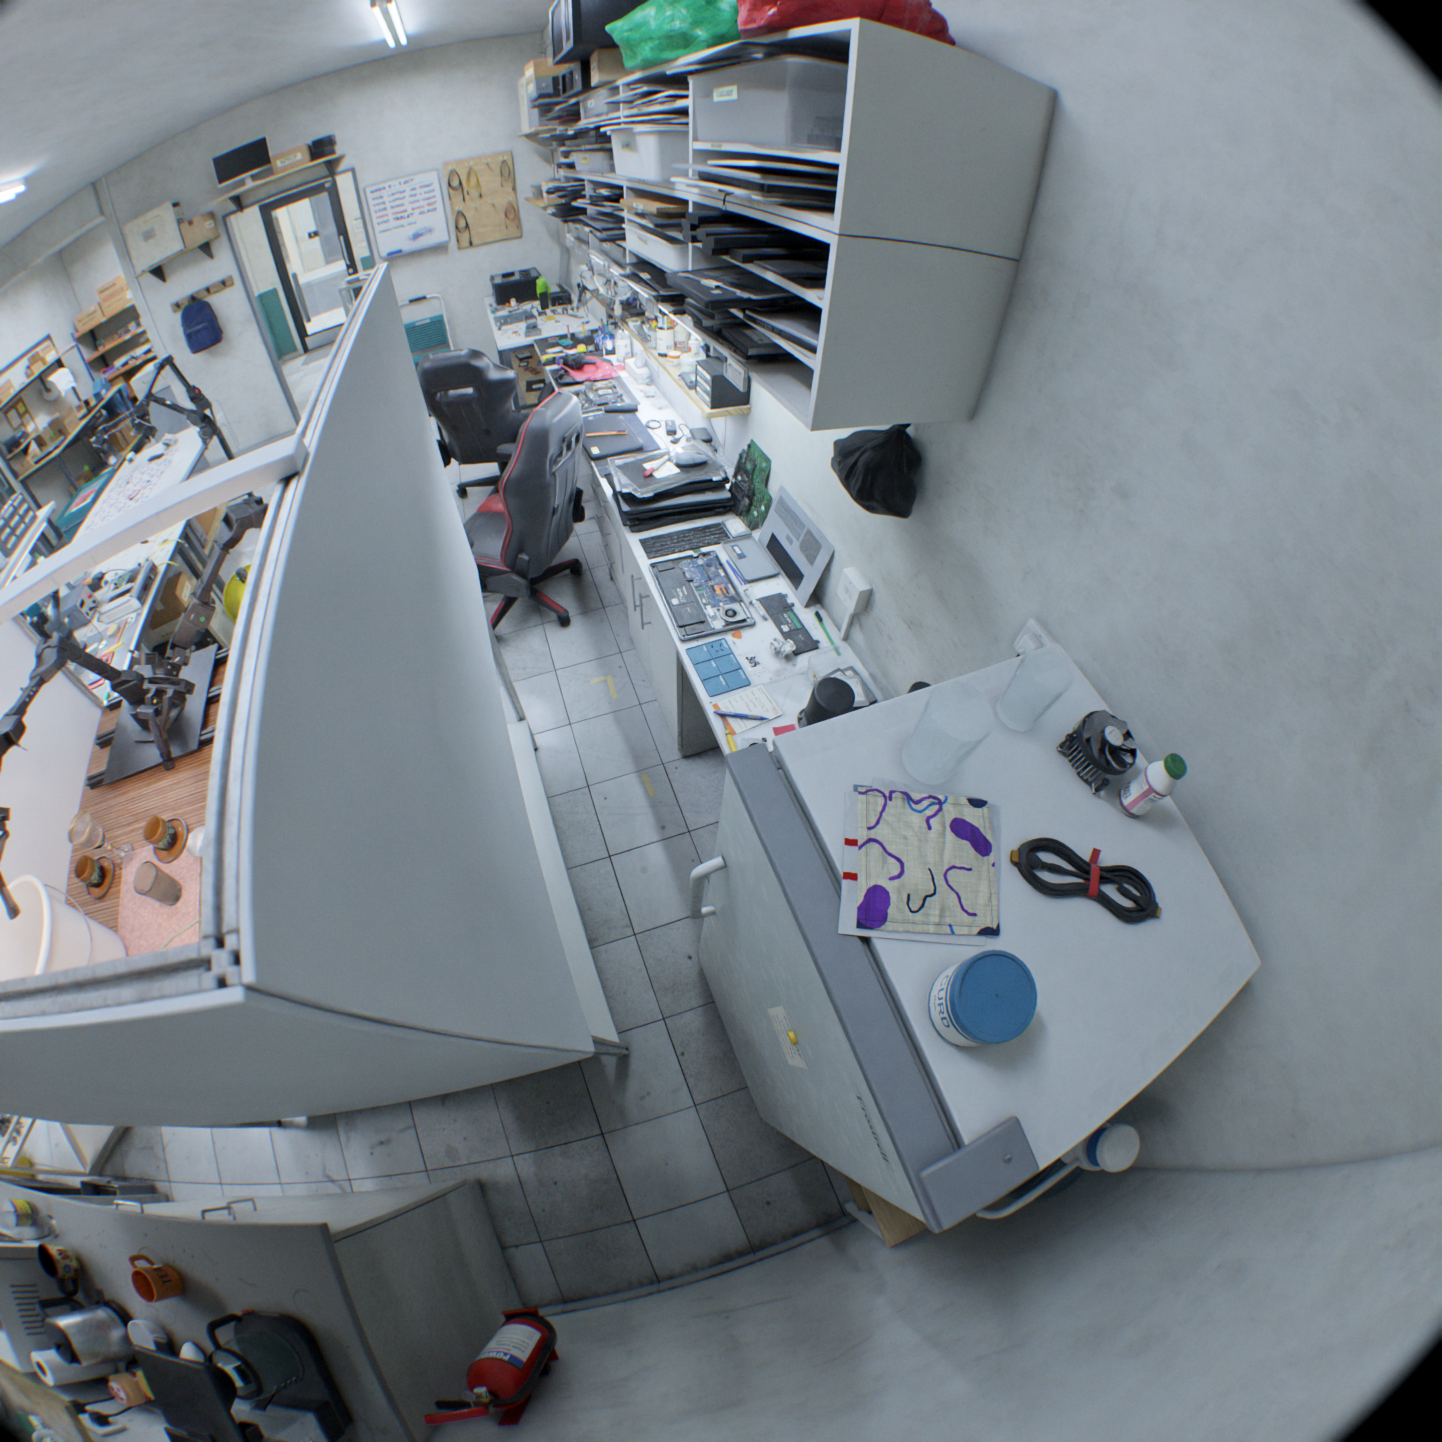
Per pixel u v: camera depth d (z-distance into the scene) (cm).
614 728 229.6
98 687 146.2
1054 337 62.2
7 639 84.4
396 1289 69.0
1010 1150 38.9
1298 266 24.1
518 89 235.2
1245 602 48.5
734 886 83.3
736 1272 112.8
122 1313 33.9
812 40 39.6
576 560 273.3
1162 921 51.6
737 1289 101.3
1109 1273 45.8
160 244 209.8
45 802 91.5
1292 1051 42.4
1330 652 37.9
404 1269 75.9
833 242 55.8
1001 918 53.9
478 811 62.9
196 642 217.6
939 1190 37.6
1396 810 30.4
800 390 85.2
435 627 68.1
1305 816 43.8
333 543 35.3
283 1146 131.2
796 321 76.5
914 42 32.5
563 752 223.2
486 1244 114.7
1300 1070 40.2
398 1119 143.0
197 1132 126.9
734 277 85.0
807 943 54.4
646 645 216.9
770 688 147.5
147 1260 45.2
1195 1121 59.2
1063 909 53.9
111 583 168.5
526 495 188.3
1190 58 17.0
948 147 45.0
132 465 252.7
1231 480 45.3
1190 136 25.5
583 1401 57.6
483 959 43.7
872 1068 46.3
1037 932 52.6
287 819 20.7
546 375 322.8
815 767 65.0
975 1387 35.6
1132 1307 34.6
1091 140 37.8
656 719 232.1
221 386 336.2
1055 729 67.7
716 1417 47.4
